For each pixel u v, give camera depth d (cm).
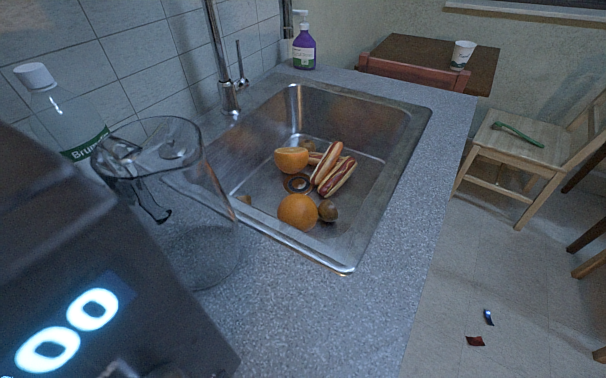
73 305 10.1
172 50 60.2
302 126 90.3
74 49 45.4
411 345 111.2
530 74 150.2
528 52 144.9
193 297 17.1
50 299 9.4
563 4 136.5
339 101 78.2
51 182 10.9
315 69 89.2
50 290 9.3
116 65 51.7
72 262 9.6
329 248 40.9
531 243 144.3
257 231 43.5
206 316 19.3
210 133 63.3
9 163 11.4
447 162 54.8
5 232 9.1
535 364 105.8
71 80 46.5
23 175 10.9
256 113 72.0
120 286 11.7
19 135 13.0
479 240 146.2
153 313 14.3
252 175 78.0
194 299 17.2
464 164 145.8
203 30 65.1
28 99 42.7
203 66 68.8
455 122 65.2
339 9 119.7
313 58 86.1
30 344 9.3
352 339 32.3
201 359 21.0
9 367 9.0
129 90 55.4
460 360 107.2
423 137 61.1
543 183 175.9
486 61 134.3
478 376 103.4
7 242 8.8
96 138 39.9
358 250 40.3
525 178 179.4
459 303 122.8
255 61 84.8
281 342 32.2
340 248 40.8
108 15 47.8
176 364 18.1
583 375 103.0
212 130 64.2
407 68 101.0
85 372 11.9
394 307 34.8
